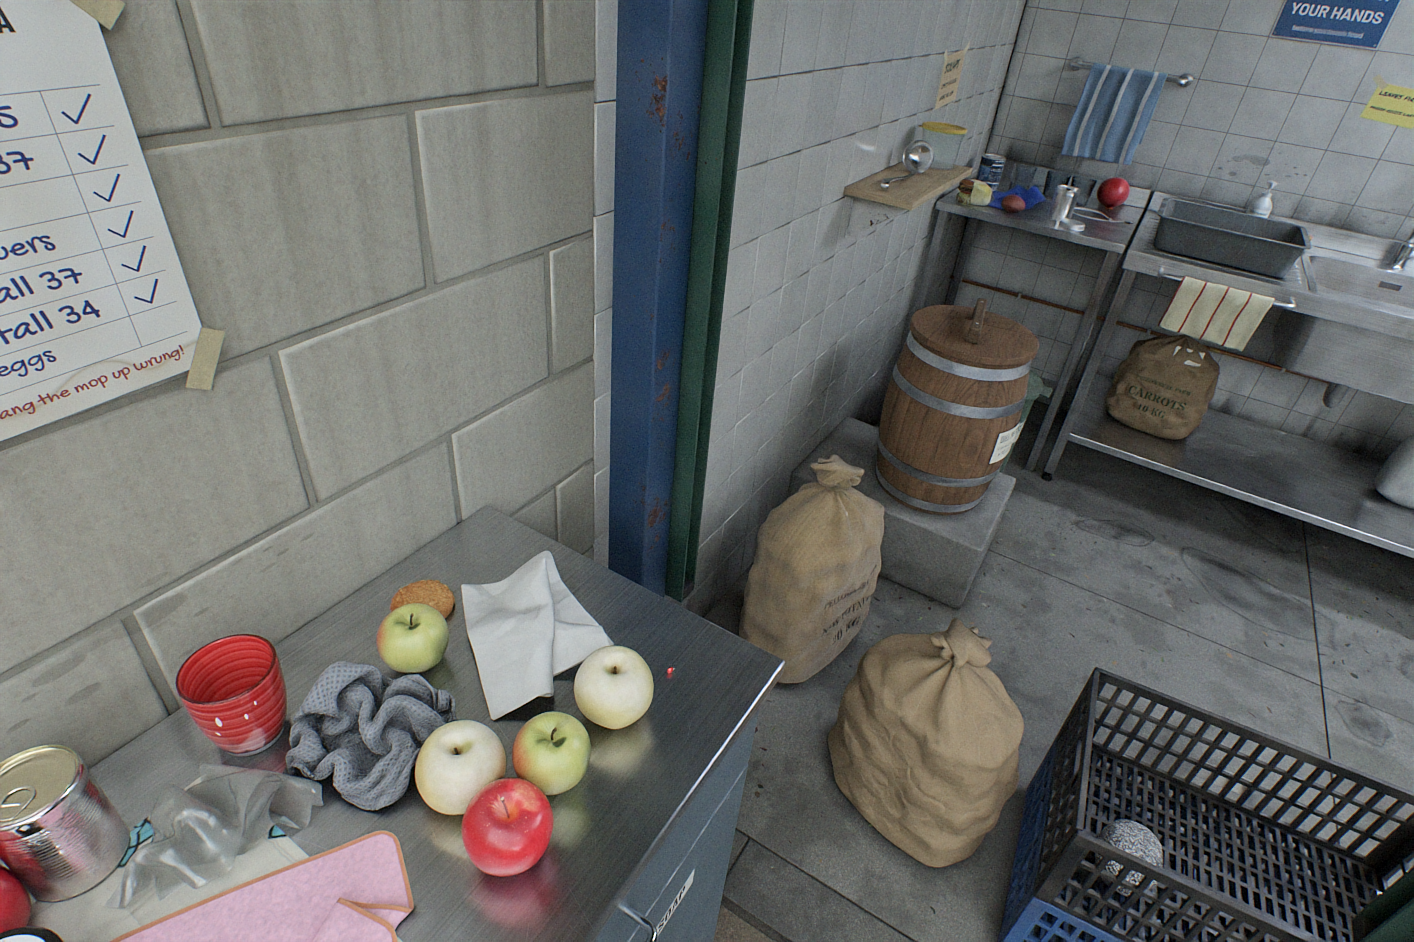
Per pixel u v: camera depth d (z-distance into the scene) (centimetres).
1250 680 208.4
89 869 61.7
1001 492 232.8
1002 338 201.3
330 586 90.4
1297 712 200.2
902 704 144.1
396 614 82.0
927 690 142.2
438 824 70.0
